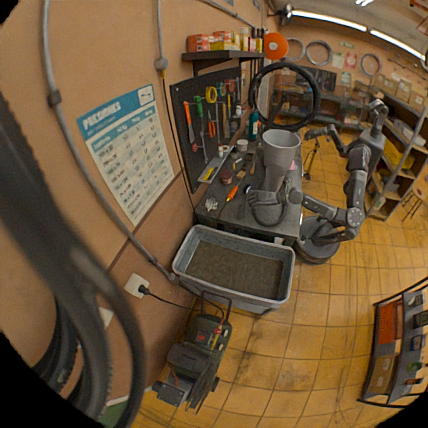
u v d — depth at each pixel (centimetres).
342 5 158.9
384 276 129.8
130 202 50.2
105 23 21.7
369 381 38.4
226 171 118.1
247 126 168.2
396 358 37.9
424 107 88.7
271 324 112.1
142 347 13.6
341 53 310.9
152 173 59.6
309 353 86.2
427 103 88.6
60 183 25.0
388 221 187.7
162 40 43.8
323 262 145.6
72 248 7.3
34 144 16.8
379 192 170.1
